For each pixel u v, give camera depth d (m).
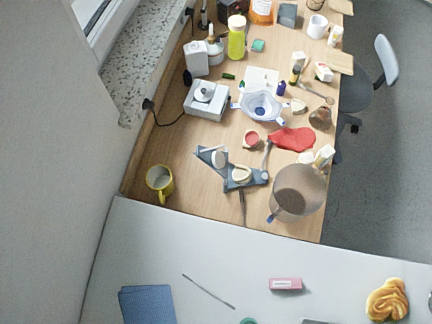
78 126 0.666
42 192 0.578
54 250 0.659
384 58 1.327
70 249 0.739
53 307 0.673
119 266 0.883
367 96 1.465
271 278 0.855
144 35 0.968
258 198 1.052
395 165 1.944
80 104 0.650
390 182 1.907
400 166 1.942
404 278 0.864
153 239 0.910
